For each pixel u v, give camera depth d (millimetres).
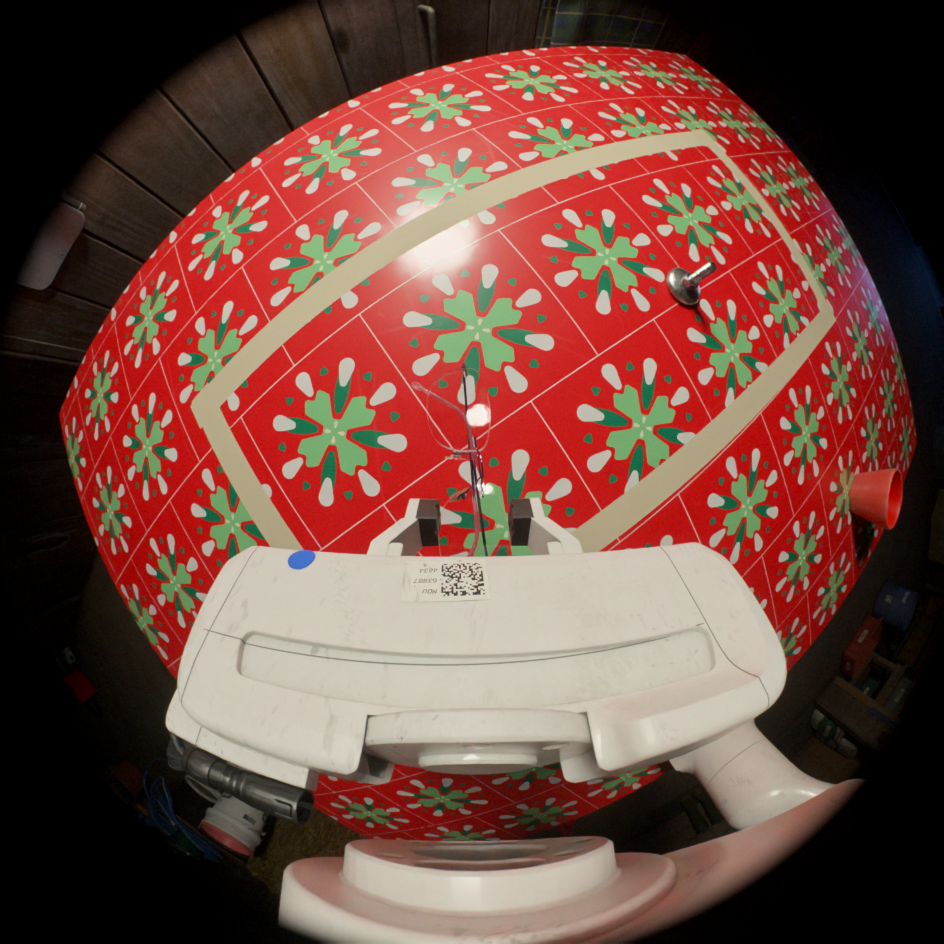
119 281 385
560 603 90
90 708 1103
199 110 199
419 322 301
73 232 174
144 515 307
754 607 73
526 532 144
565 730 52
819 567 339
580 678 71
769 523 328
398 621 84
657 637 78
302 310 296
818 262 299
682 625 78
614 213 294
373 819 358
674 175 288
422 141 280
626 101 273
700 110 270
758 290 303
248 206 279
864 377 317
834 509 332
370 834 364
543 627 83
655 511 321
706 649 72
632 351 307
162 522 308
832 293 304
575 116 278
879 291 1102
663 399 312
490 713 52
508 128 280
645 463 317
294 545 314
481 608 89
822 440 322
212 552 313
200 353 294
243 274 288
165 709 1216
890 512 258
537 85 270
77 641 1171
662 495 319
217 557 313
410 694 68
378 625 83
